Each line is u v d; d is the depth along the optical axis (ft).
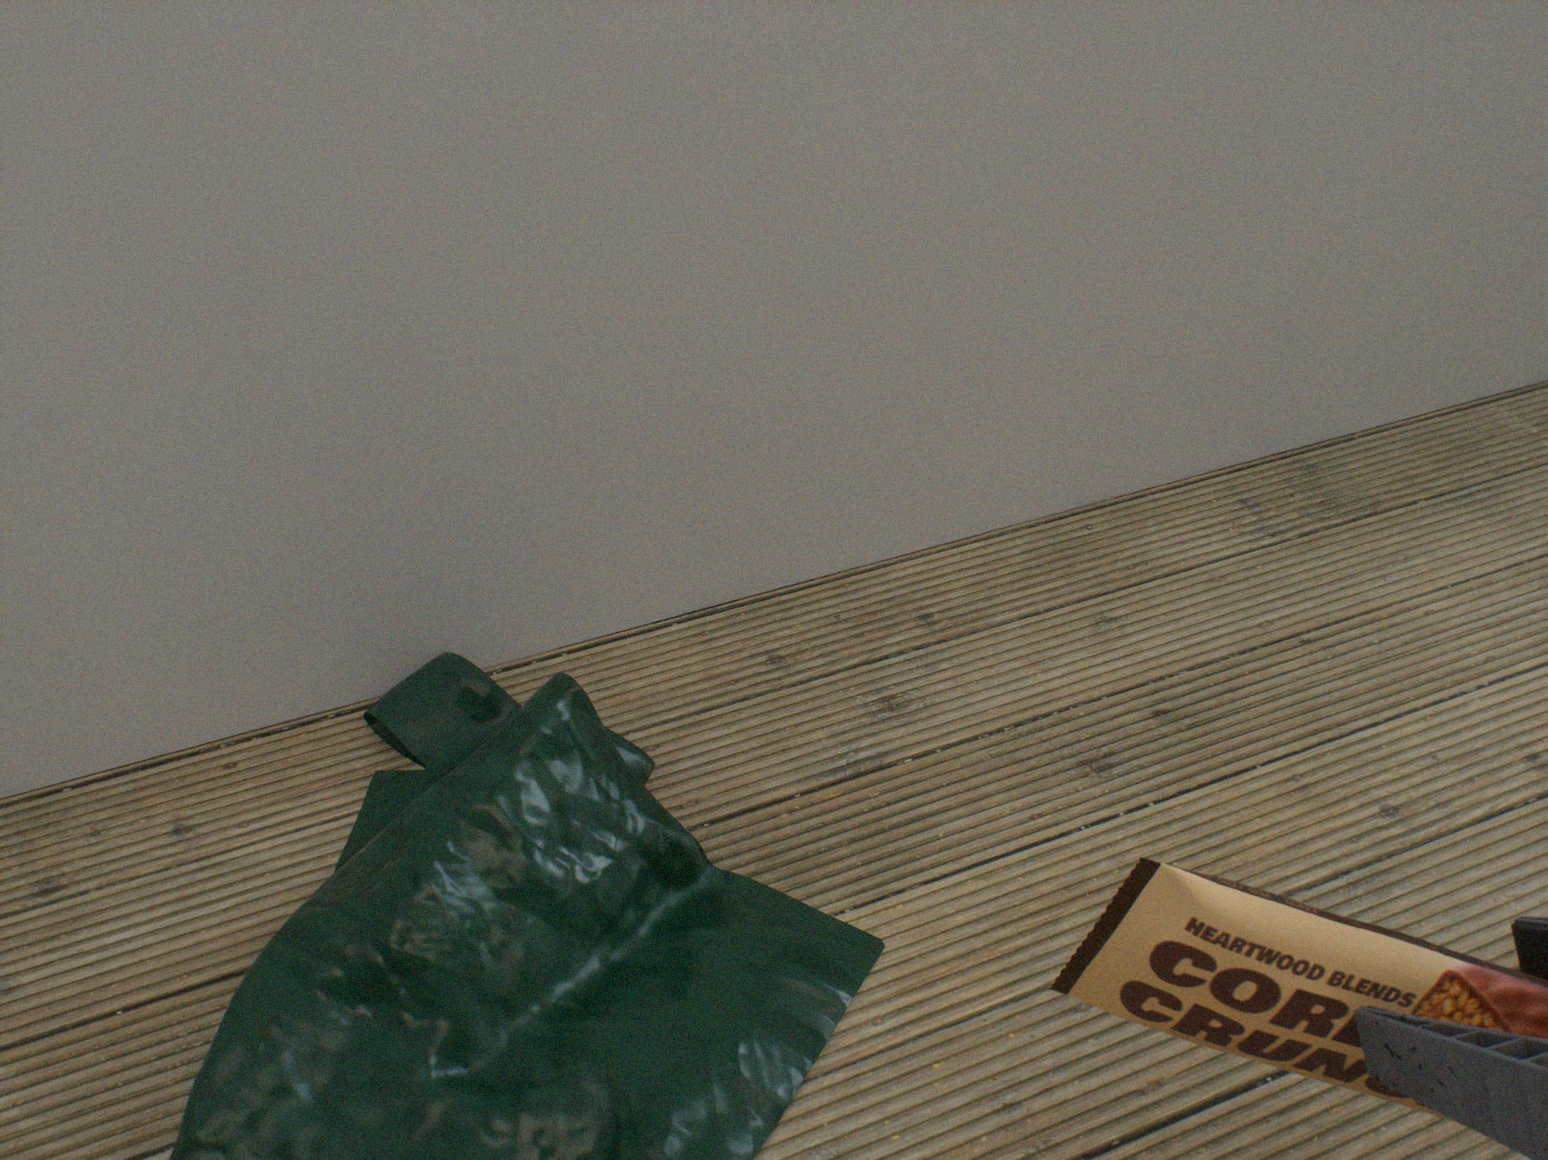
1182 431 2.996
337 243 2.041
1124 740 2.488
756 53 2.122
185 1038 2.030
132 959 2.132
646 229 2.222
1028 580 2.825
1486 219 2.980
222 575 2.288
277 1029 1.871
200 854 2.286
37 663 2.250
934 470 2.777
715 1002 2.032
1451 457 3.159
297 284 2.053
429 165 2.027
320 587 2.375
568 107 2.057
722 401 2.476
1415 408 3.265
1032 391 2.756
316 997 1.899
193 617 2.313
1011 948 2.153
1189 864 2.278
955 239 2.469
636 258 2.245
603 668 2.625
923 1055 2.013
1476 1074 0.975
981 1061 2.006
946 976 2.114
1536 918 1.165
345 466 2.259
